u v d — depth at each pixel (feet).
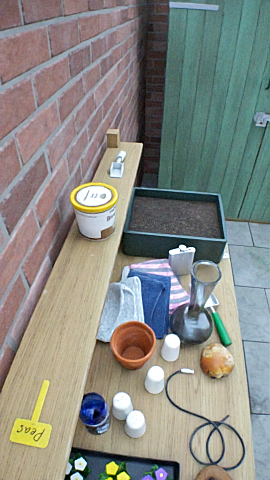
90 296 1.993
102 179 3.121
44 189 2.066
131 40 5.098
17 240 1.730
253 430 4.673
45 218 2.125
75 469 1.935
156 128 9.611
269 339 5.966
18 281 1.800
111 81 3.862
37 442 1.328
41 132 1.904
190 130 6.987
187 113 6.703
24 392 1.511
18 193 1.686
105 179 3.122
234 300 3.296
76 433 2.274
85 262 2.225
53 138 2.128
